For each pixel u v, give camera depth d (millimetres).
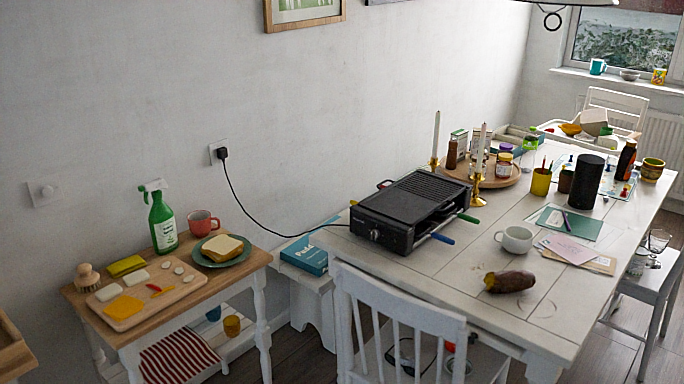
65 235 1460
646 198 1971
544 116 3842
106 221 1551
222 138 1807
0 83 1209
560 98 3712
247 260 1613
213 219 1723
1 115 1233
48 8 1241
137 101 1511
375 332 1380
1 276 1348
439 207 1680
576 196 1861
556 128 2766
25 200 1341
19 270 1382
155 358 1670
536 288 1452
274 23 1816
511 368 2161
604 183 2086
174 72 1578
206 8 1595
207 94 1700
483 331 1342
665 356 2207
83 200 1472
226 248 1596
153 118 1570
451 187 1805
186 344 1737
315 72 2074
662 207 3477
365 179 2600
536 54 3717
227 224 1953
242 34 1735
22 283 1399
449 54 2880
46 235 1415
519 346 1290
